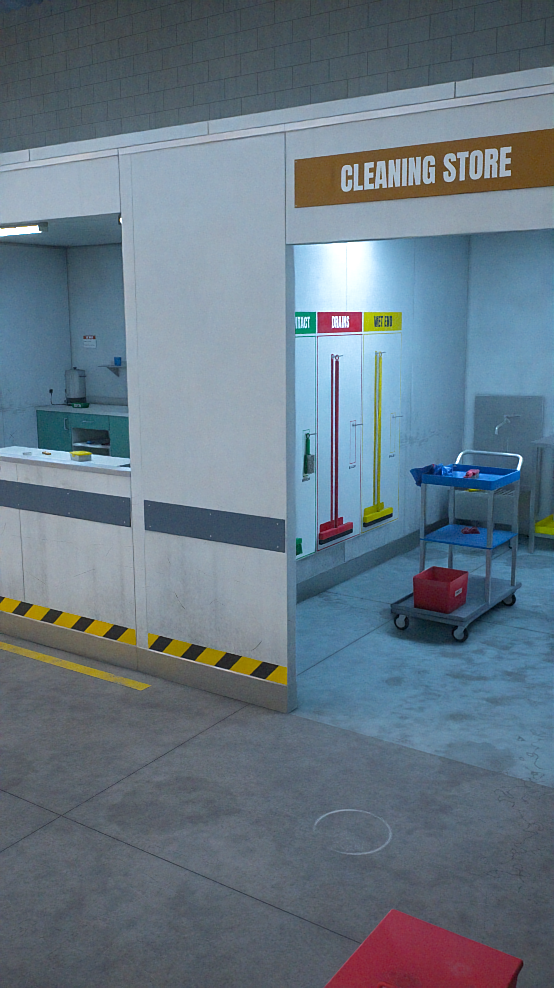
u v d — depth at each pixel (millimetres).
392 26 7940
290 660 4386
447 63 7719
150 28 9401
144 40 9468
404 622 5539
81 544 5047
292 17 8469
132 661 4958
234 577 4466
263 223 4053
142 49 9501
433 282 7358
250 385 4231
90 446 10043
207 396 4384
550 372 7632
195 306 4340
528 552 7366
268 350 4144
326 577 6386
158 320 4482
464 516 7661
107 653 5061
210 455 4431
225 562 4483
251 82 8825
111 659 5050
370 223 3760
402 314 6962
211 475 4447
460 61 7654
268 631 4399
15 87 10621
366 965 1965
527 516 7646
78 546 5063
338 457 6339
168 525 4653
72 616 5182
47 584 5262
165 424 4563
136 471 4727
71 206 4690
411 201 3645
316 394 6018
